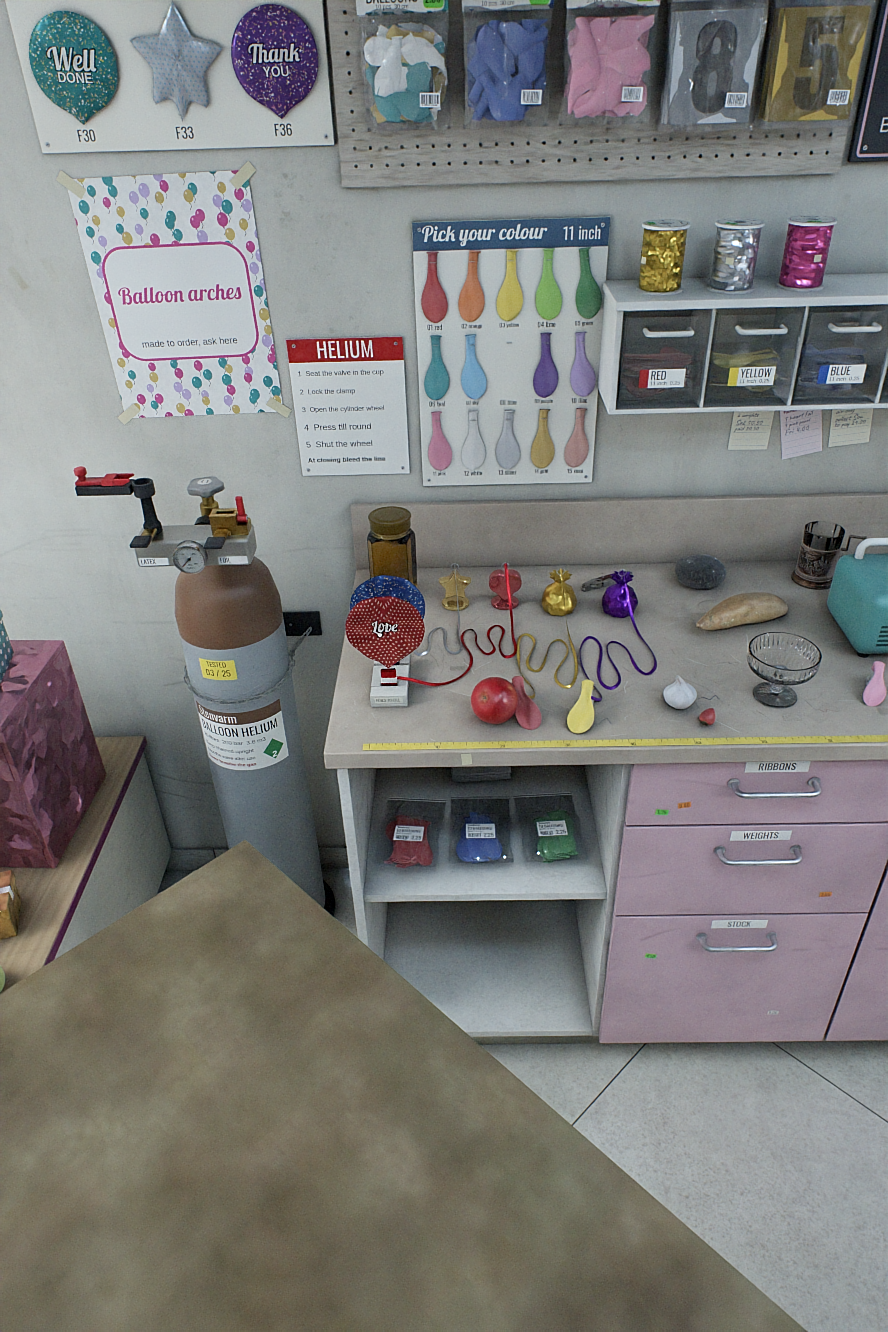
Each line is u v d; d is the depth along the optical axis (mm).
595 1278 666
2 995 878
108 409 1704
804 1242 1634
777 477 1774
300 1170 735
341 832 2337
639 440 1732
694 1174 1736
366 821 1725
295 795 1985
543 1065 1927
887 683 1502
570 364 1642
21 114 1432
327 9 1353
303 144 1446
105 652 2020
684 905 1618
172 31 1357
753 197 1493
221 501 1809
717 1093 1866
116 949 919
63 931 1690
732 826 1507
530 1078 1903
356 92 1398
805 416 1701
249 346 1634
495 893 1649
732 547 1837
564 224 1510
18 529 1847
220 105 1417
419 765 1404
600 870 1687
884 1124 1805
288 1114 773
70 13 1347
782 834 1515
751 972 1726
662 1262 673
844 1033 1837
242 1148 751
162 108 1419
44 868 1803
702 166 1452
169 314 1603
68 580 1915
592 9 1337
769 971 1724
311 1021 846
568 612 1699
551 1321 644
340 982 880
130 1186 728
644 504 1784
